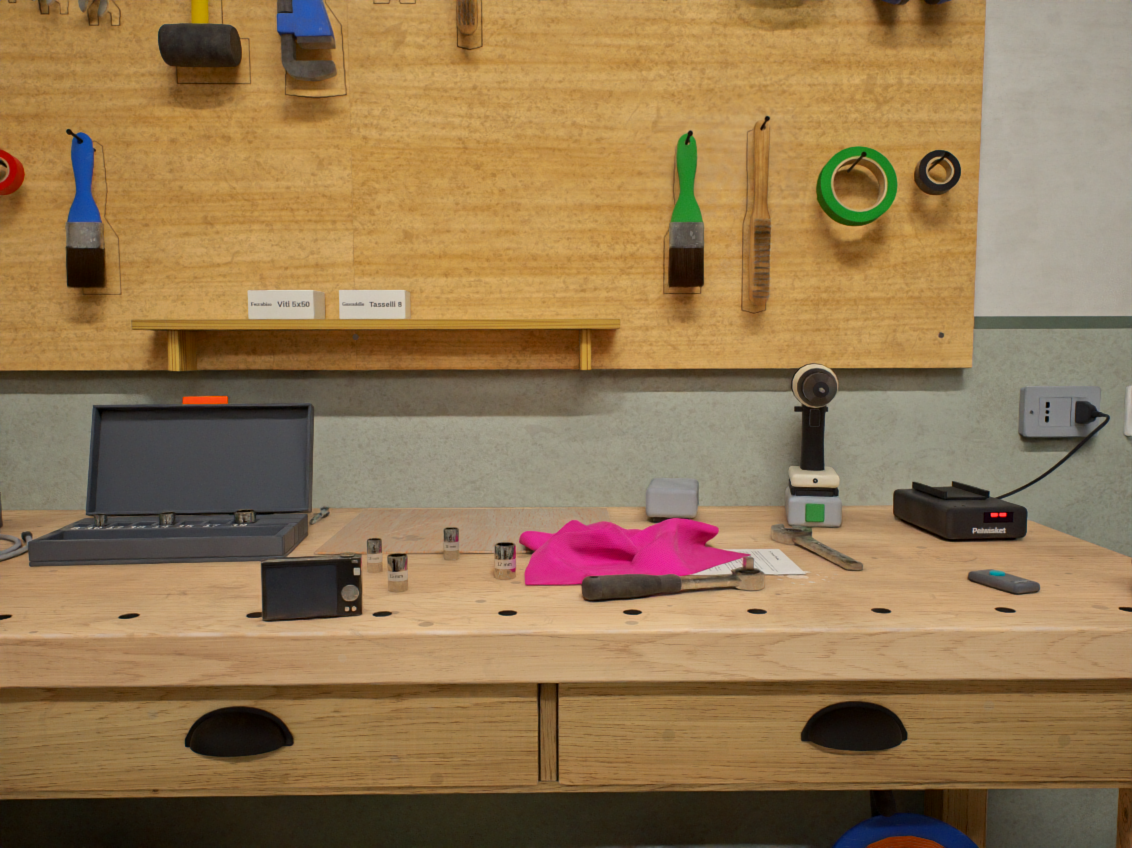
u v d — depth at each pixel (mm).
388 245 1389
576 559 1061
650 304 1403
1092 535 1481
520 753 893
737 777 898
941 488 1317
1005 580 954
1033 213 1434
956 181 1343
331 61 1309
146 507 1249
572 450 1456
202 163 1375
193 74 1363
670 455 1459
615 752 894
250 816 1503
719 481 1464
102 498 1247
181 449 1266
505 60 1368
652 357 1410
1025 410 1438
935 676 834
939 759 899
